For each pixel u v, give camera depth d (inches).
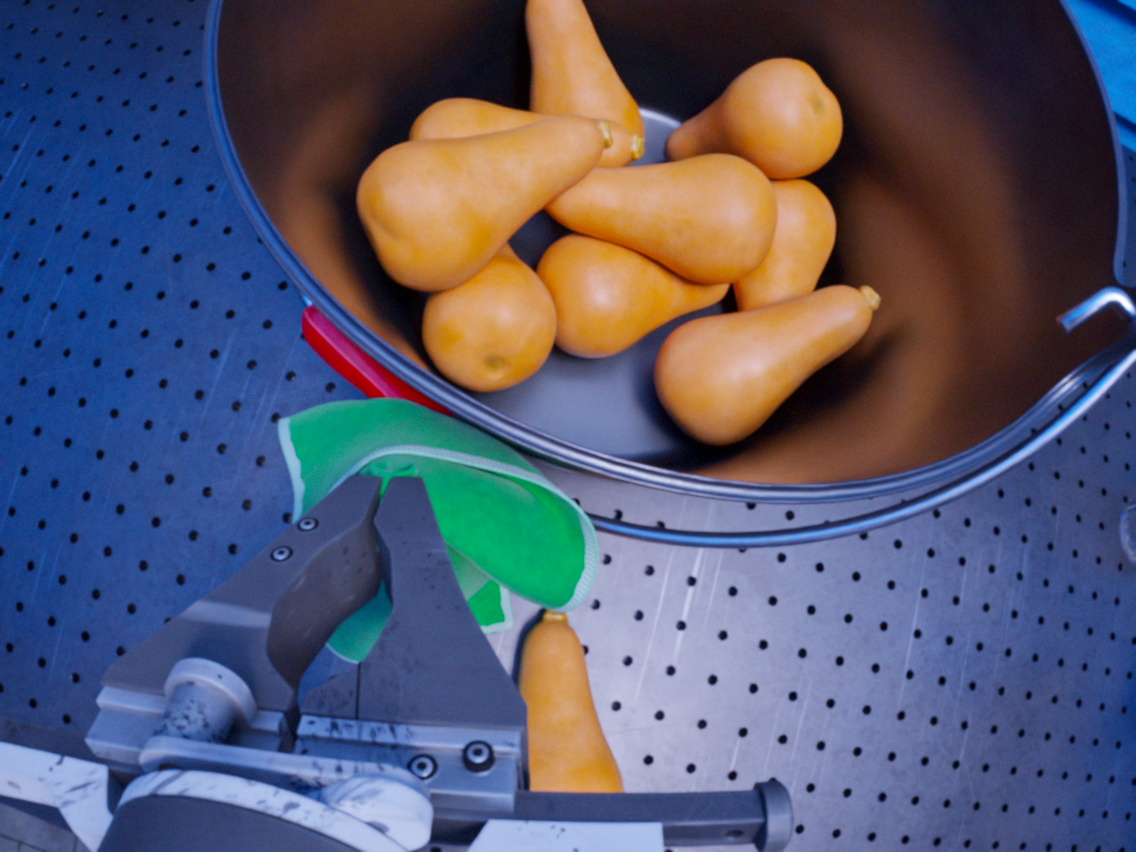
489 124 12.72
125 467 13.99
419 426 8.83
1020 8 9.78
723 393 13.38
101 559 13.48
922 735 15.09
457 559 8.92
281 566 5.89
